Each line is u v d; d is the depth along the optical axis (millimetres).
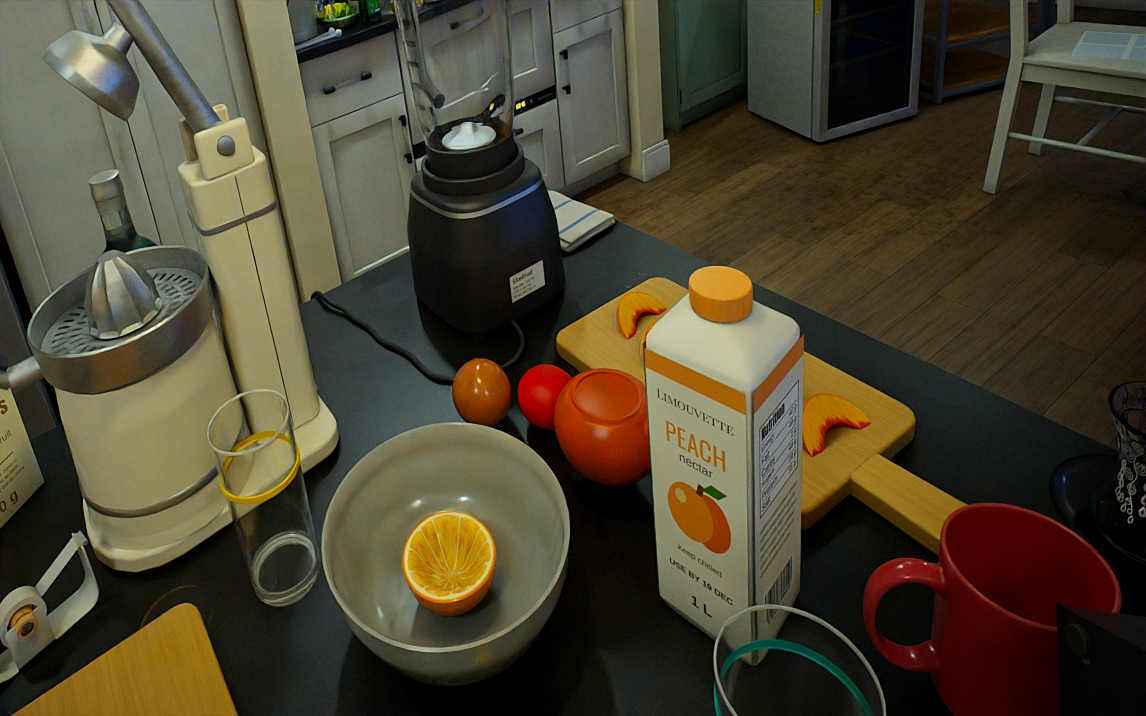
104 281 646
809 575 546
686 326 466
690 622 530
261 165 678
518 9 2713
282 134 2300
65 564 624
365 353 881
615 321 805
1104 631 358
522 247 846
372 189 2568
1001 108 2490
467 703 513
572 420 616
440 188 853
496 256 833
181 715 521
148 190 2180
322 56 2368
